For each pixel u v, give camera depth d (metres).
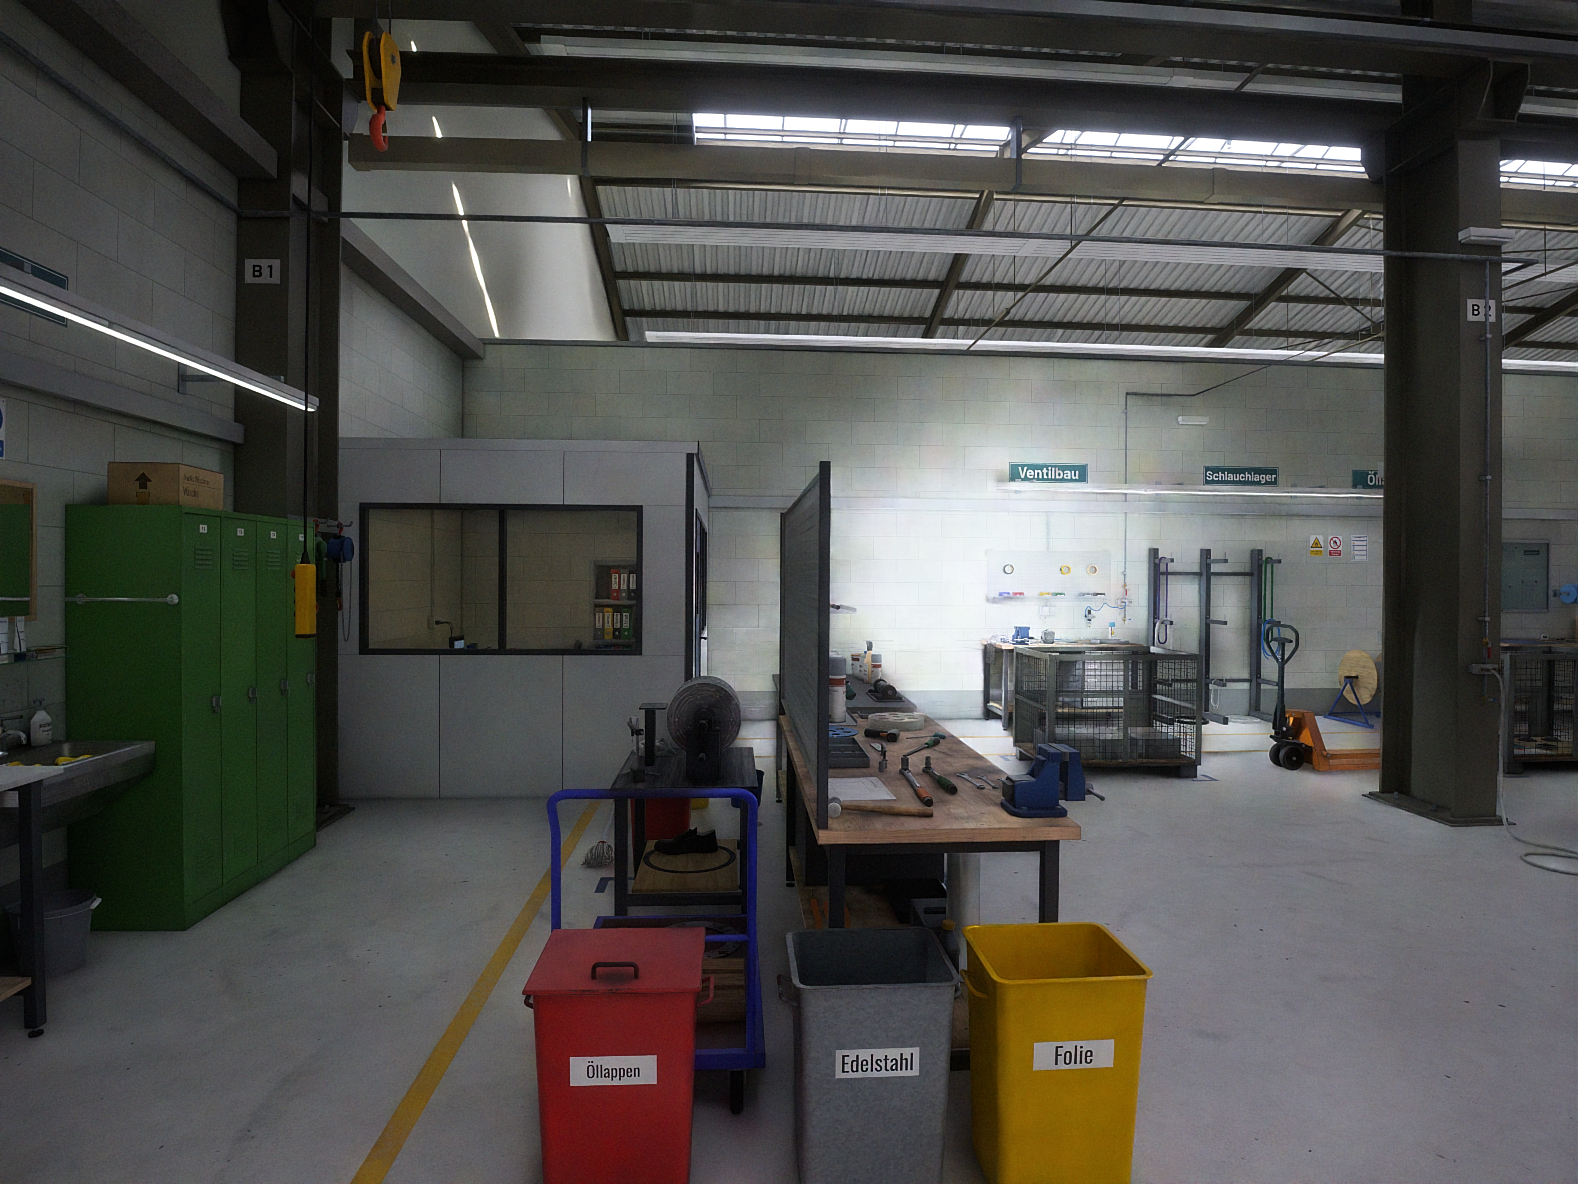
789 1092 2.558
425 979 3.250
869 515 9.312
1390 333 5.981
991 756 7.450
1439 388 5.684
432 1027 2.902
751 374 9.213
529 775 5.942
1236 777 6.670
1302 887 4.271
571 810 5.646
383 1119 2.395
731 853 4.006
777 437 9.238
